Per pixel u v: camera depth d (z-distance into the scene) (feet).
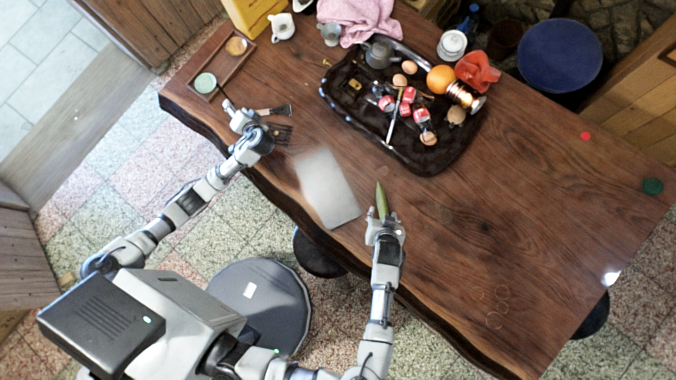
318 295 7.043
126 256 3.646
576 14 6.372
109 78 8.337
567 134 4.715
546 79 5.817
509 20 7.203
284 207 5.026
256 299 6.293
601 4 6.016
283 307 6.227
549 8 6.574
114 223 7.695
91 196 7.858
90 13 6.529
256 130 3.961
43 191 7.948
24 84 8.541
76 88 8.367
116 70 8.361
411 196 4.742
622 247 4.402
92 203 7.825
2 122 8.399
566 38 5.916
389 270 3.208
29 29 8.822
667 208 4.441
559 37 5.929
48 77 8.521
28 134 8.272
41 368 7.254
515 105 4.849
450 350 6.652
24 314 7.435
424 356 6.671
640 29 5.982
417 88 4.862
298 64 5.247
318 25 5.119
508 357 4.284
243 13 4.893
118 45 7.920
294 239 5.543
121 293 2.705
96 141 8.089
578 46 5.871
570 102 7.321
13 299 6.405
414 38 5.162
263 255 7.286
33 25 8.834
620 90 5.748
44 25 8.807
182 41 8.177
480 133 4.819
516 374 4.243
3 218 7.162
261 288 6.321
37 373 7.242
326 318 6.949
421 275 4.544
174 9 7.487
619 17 5.975
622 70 5.962
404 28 5.206
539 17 6.899
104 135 8.107
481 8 7.606
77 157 8.043
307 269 5.441
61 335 2.430
